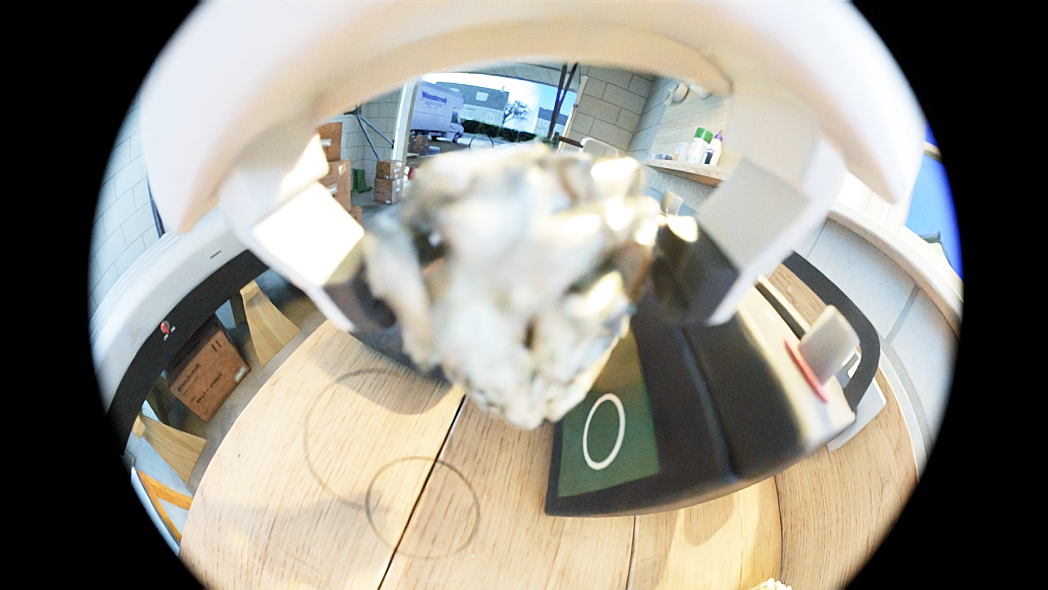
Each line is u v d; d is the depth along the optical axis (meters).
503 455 0.133
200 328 0.319
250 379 0.561
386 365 0.158
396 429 0.123
